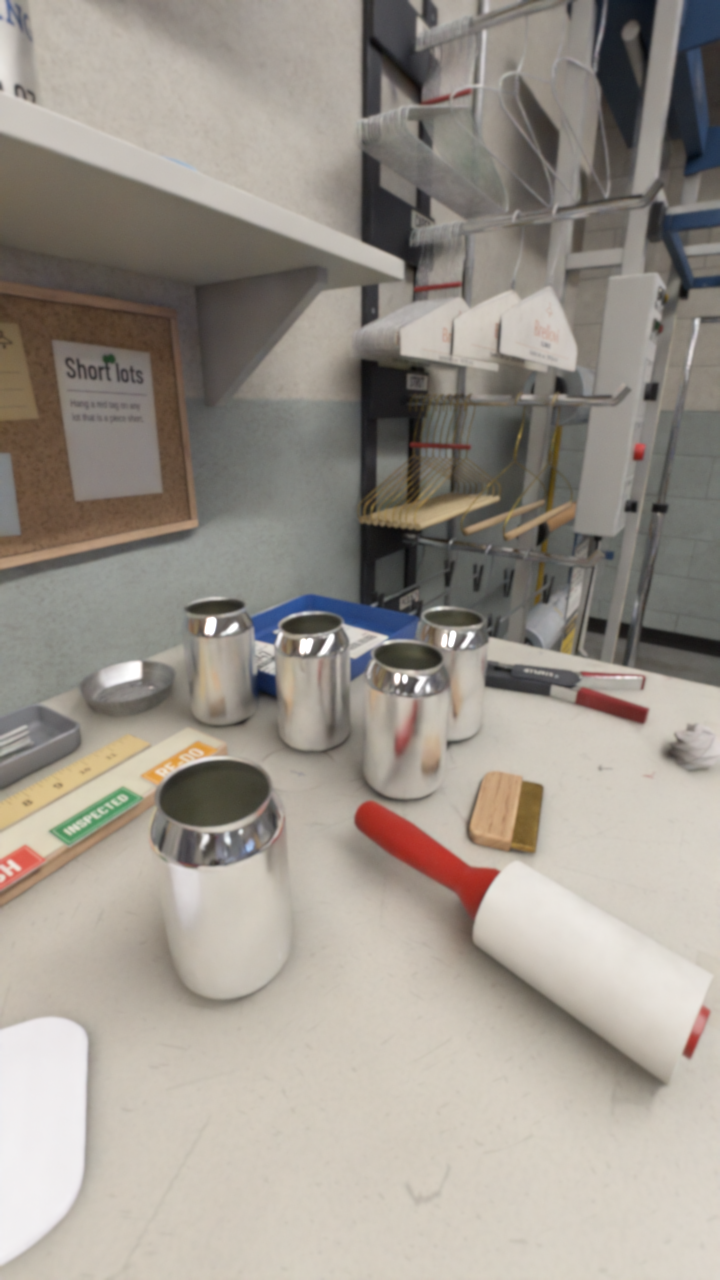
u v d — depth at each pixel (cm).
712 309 247.4
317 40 71.0
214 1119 23.5
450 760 48.5
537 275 155.1
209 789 30.4
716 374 254.4
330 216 80.4
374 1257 19.5
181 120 58.1
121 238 45.8
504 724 54.0
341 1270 19.2
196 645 49.6
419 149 76.3
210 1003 28.3
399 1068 25.5
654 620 304.0
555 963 26.4
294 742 48.6
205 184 38.3
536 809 41.3
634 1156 22.3
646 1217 20.4
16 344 48.8
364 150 76.7
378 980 29.6
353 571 106.4
